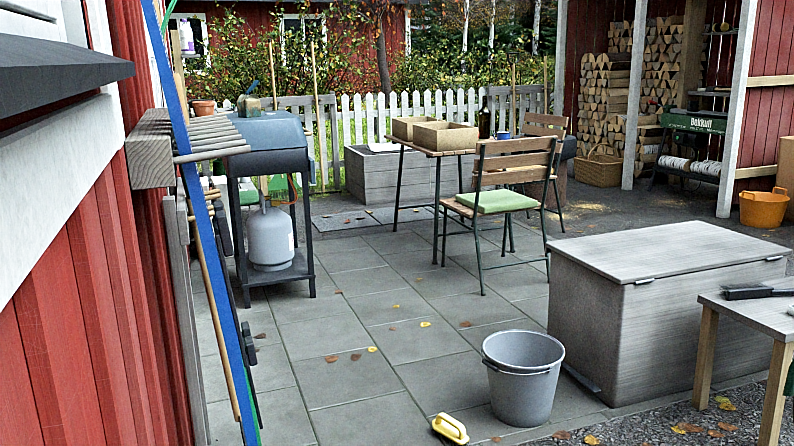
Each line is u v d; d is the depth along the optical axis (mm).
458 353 2680
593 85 6292
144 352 852
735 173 4598
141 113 1225
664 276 2143
